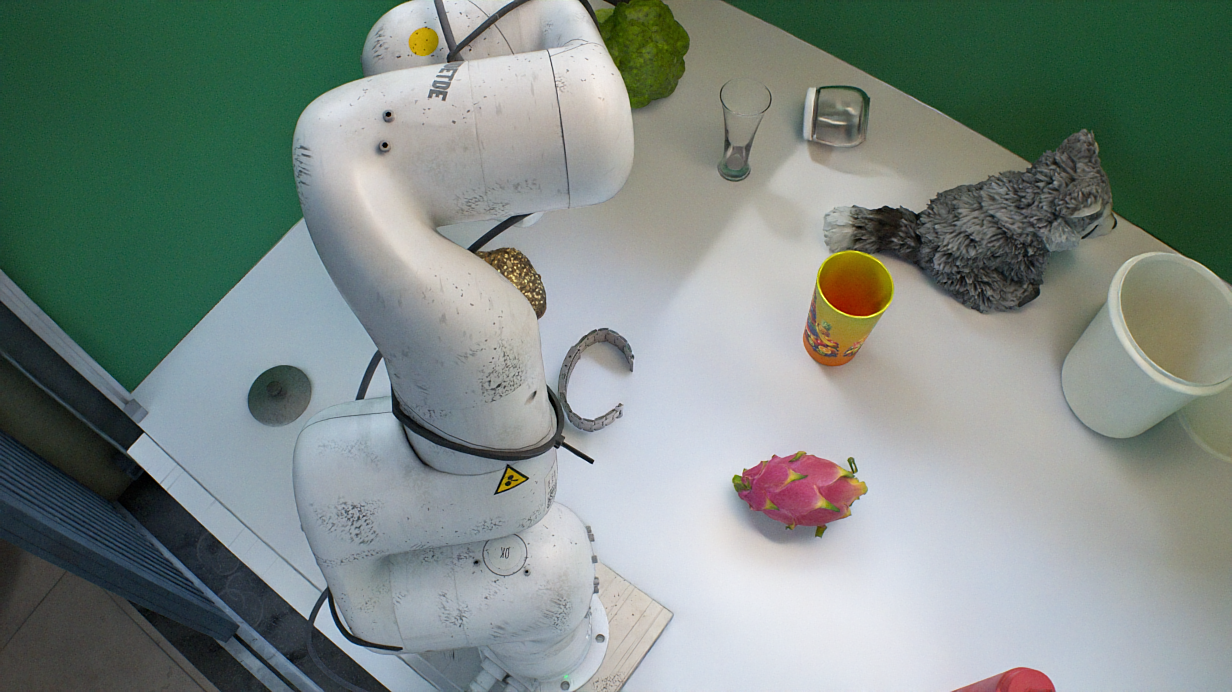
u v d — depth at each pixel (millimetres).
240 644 1654
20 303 762
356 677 1635
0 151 676
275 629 1673
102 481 1717
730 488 938
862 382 994
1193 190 996
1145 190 1047
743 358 1007
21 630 1651
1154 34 883
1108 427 932
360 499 494
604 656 837
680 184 1117
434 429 473
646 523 921
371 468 495
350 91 435
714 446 959
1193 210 1017
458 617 567
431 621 566
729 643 865
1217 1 803
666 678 850
